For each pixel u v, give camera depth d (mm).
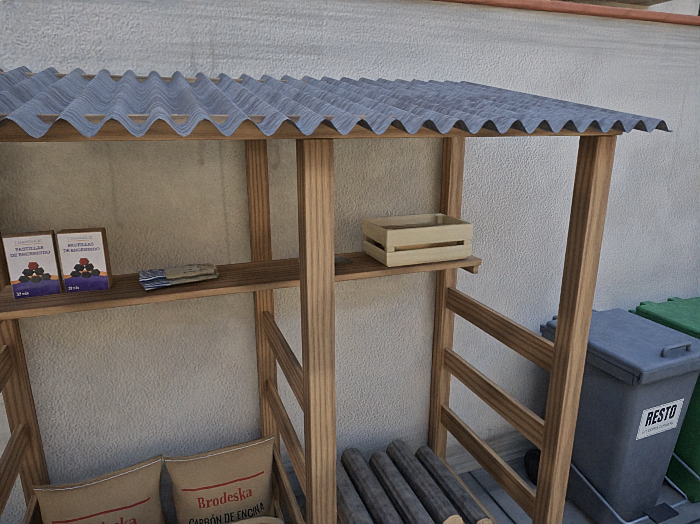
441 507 1780
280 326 2074
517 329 1793
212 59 1723
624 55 2345
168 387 1970
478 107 1347
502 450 2738
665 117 2537
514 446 2764
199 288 1570
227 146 1815
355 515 1744
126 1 1591
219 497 1820
